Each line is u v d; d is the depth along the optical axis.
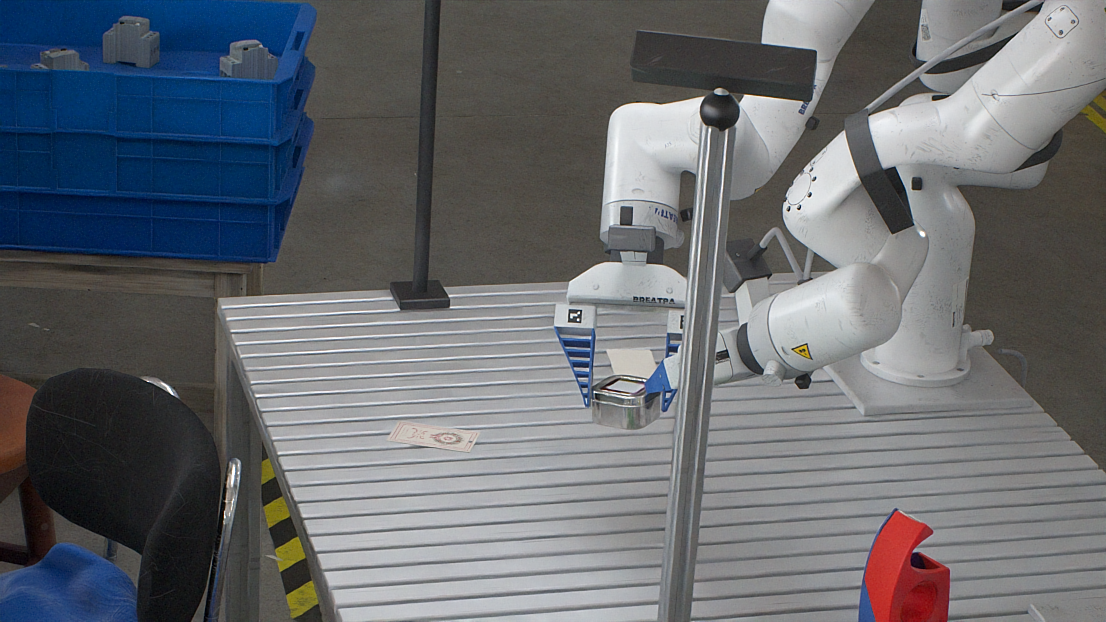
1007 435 2.829
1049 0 2.214
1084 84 2.172
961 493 2.704
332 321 2.996
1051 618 2.444
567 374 2.901
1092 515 2.672
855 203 2.273
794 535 2.591
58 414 2.594
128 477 2.566
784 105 2.604
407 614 2.403
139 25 4.043
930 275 2.857
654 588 2.474
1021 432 2.839
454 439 2.736
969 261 2.877
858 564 2.542
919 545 2.590
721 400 2.871
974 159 2.222
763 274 2.383
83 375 2.585
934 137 2.223
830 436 2.801
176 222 3.853
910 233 2.307
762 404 2.861
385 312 3.035
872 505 2.658
